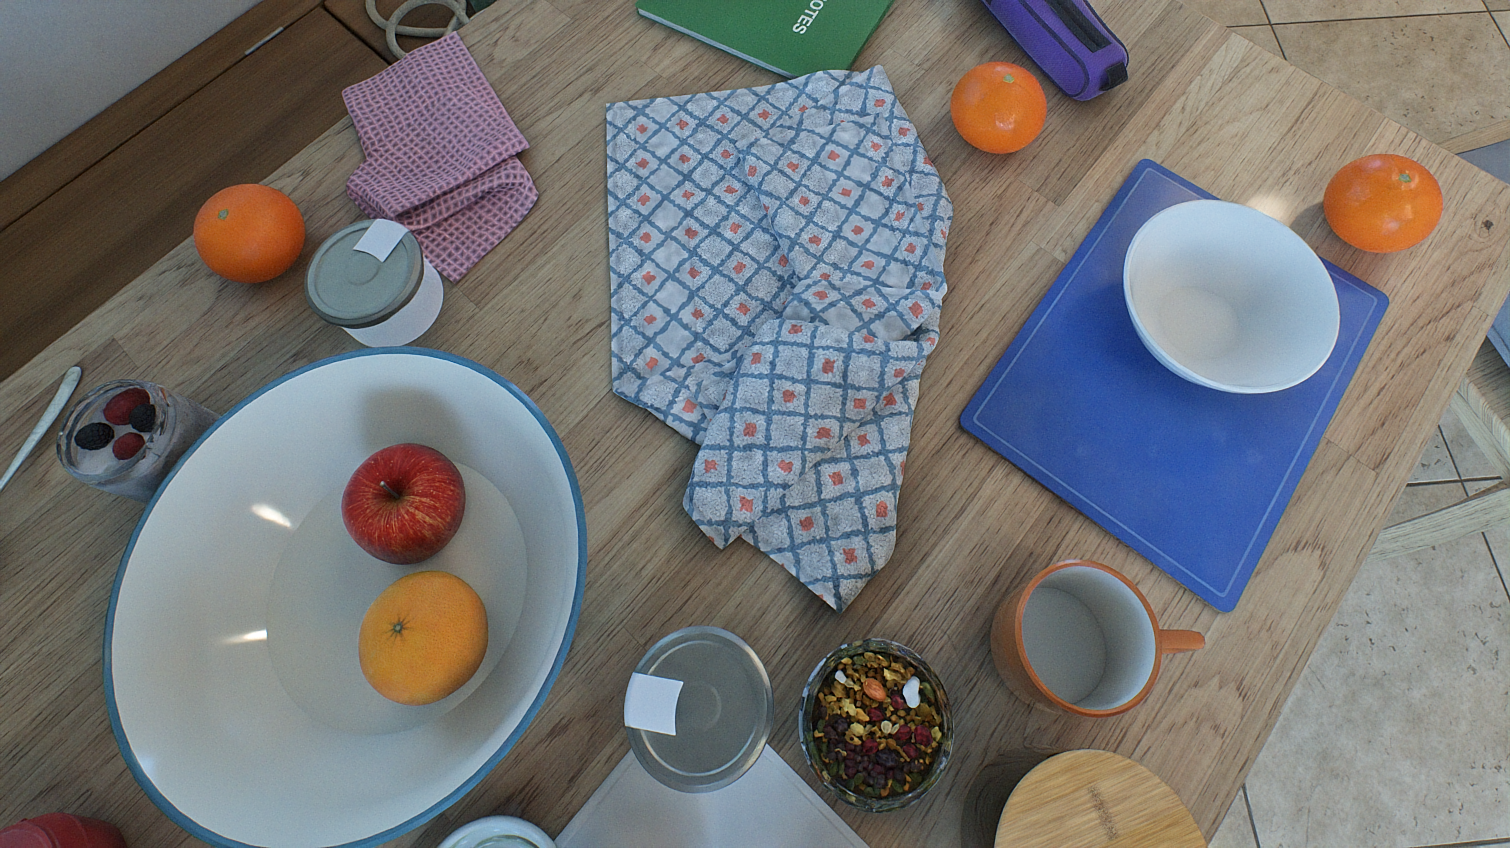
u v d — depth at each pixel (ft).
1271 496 2.031
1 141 3.648
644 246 2.383
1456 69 5.687
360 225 2.183
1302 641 1.905
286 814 1.636
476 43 2.745
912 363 2.114
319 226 2.450
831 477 2.014
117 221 3.618
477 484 2.067
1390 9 5.933
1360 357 2.183
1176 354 2.155
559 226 2.432
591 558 2.021
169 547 1.844
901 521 2.045
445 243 2.406
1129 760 1.448
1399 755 3.912
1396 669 4.074
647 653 1.717
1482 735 3.939
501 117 2.582
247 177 3.704
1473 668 4.067
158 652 1.766
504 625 1.921
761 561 2.010
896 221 2.360
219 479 1.927
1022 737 1.833
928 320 2.186
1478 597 4.209
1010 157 2.504
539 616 1.888
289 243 2.273
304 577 1.976
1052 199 2.437
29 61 3.554
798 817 1.773
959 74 2.645
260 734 1.786
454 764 1.706
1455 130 5.465
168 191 3.681
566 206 2.461
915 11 2.764
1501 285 2.286
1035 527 2.031
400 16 4.018
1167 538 1.993
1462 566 4.276
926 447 2.124
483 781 1.817
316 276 2.122
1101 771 1.441
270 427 1.975
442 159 2.507
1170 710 1.850
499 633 1.914
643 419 2.172
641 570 2.007
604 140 2.562
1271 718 1.838
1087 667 1.875
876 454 2.049
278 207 2.260
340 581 1.971
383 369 1.999
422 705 1.851
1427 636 4.135
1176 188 2.421
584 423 2.170
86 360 2.277
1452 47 5.772
